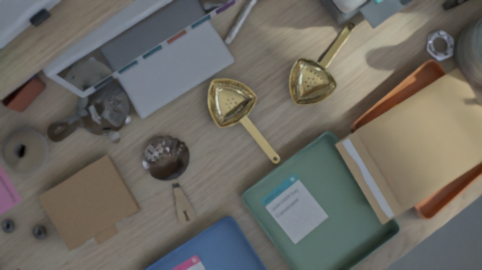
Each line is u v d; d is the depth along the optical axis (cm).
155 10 103.3
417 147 125.0
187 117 131.5
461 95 125.9
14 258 129.8
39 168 127.5
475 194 130.5
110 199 126.0
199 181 130.7
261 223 129.3
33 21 77.1
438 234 219.4
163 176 130.3
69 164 131.0
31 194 130.6
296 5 132.8
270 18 132.7
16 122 131.5
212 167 130.9
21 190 130.6
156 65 130.7
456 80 126.4
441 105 125.5
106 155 126.5
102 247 130.0
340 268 129.3
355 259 129.2
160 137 130.1
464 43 125.8
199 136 131.3
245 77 131.9
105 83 122.4
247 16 131.7
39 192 130.6
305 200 130.0
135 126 131.4
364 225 129.9
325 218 129.8
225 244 129.7
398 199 125.6
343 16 124.8
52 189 126.2
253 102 130.5
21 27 77.8
